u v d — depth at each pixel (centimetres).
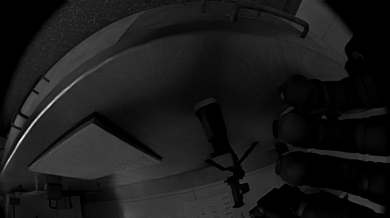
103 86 6.4
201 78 8.7
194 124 16.5
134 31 11.9
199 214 60.6
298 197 8.1
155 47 5.2
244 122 19.3
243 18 12.6
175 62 6.7
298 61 6.5
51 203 35.7
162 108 11.5
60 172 15.9
